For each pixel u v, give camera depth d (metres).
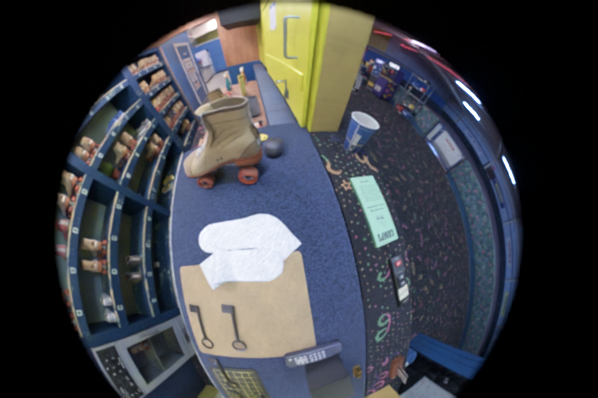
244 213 0.332
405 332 0.260
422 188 1.564
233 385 0.223
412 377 0.480
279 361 0.255
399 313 0.277
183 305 0.279
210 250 0.308
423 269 1.294
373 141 1.717
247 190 0.345
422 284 1.250
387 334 0.264
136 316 0.536
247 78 1.190
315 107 0.293
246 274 0.296
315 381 0.177
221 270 0.281
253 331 0.271
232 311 0.271
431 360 0.477
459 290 1.159
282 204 0.338
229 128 0.179
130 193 0.607
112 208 0.435
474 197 0.965
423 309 1.168
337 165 0.366
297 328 0.275
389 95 2.021
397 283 0.279
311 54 0.122
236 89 0.773
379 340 0.262
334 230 0.325
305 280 0.299
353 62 0.121
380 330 0.269
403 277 0.278
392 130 1.867
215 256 0.291
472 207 1.089
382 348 0.254
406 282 0.279
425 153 1.811
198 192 0.346
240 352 0.256
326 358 0.251
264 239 0.315
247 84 0.797
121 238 0.658
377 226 0.318
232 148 0.224
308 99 0.293
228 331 0.268
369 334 0.268
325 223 0.329
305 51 0.118
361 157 0.377
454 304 1.107
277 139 0.344
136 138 0.601
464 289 1.144
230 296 0.288
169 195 1.287
